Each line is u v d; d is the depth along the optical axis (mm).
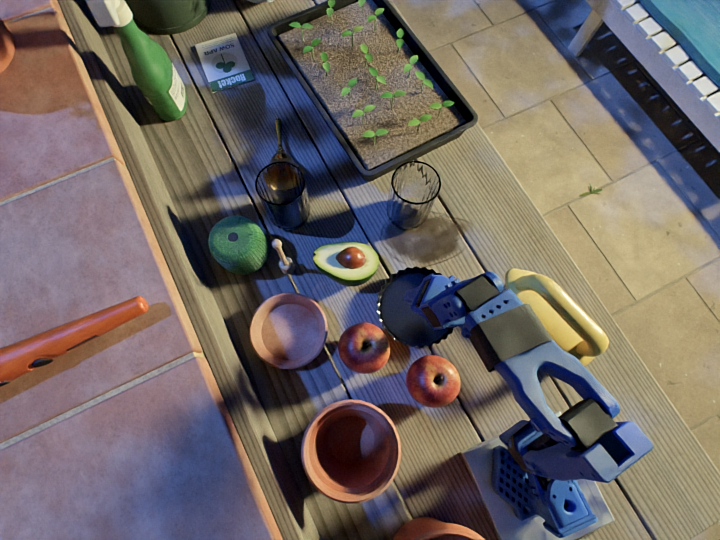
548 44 1794
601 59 1776
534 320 345
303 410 552
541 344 344
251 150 658
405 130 625
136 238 466
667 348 1442
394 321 585
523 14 1843
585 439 308
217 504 395
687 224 1572
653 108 1712
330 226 624
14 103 513
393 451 463
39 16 551
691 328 1462
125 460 404
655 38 1429
